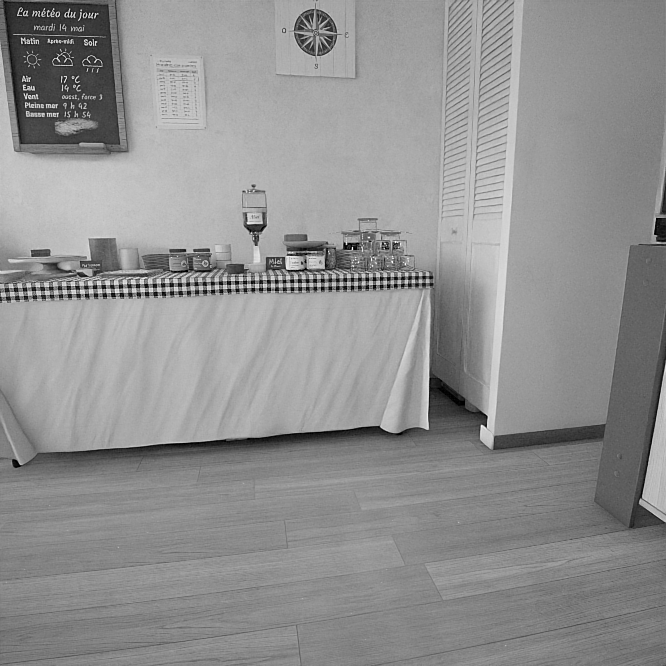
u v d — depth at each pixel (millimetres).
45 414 1665
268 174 2200
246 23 2033
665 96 1663
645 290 1246
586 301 1795
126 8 1932
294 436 2003
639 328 1273
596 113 1627
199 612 1058
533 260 1711
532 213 1668
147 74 2006
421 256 2436
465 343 2152
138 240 2157
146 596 1105
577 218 1706
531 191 1648
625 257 1784
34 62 1904
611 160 1680
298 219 2274
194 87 2049
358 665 922
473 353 2083
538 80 1561
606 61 1590
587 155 1657
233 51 2050
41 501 1505
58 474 1681
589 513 1420
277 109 2141
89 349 1640
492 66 1796
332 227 2314
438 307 2460
